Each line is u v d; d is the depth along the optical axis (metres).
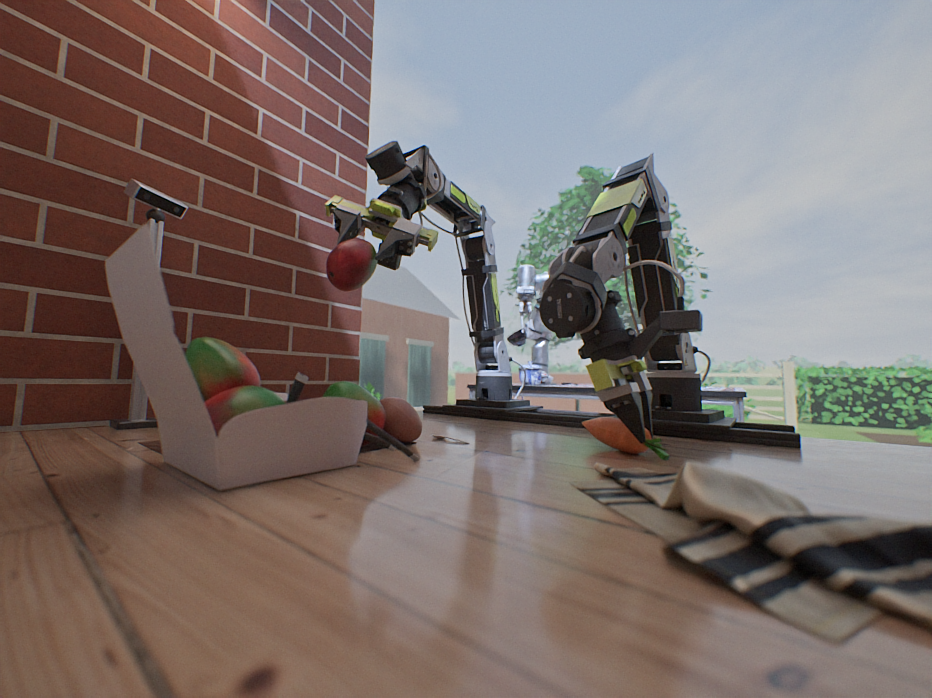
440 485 0.326
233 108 0.890
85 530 0.219
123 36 0.731
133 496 0.282
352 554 0.196
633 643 0.133
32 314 0.622
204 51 0.845
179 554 0.192
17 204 0.614
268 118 0.957
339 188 1.122
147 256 0.276
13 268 0.608
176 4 0.805
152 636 0.132
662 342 0.693
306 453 0.349
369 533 0.223
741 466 0.422
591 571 0.183
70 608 0.146
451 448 0.502
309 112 1.052
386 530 0.228
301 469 0.347
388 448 0.474
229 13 0.891
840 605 0.155
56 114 0.654
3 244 0.600
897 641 0.135
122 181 0.722
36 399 0.622
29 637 0.130
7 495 0.279
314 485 0.320
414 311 11.936
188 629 0.136
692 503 0.224
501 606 0.153
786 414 8.148
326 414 0.360
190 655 0.123
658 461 0.441
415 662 0.122
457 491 0.310
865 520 0.192
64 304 0.652
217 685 0.111
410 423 0.519
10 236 0.606
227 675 0.115
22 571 0.173
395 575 0.176
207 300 0.830
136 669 0.117
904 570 0.174
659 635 0.137
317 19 1.085
